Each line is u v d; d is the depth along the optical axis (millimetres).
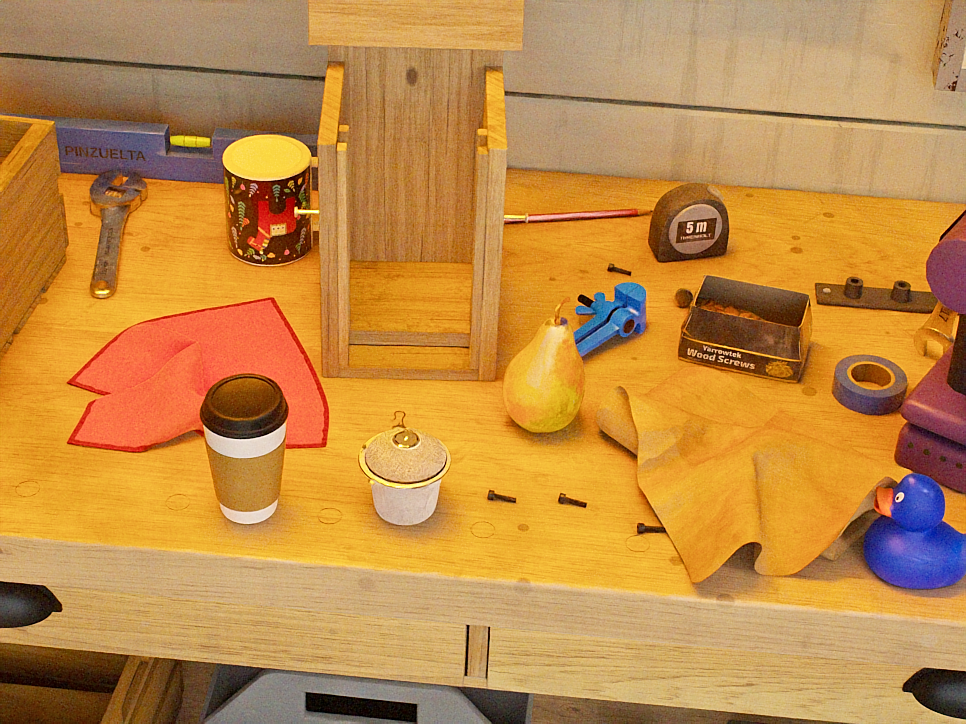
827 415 1484
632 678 1429
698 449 1418
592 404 1483
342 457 1415
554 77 1748
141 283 1608
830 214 1753
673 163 1792
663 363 1536
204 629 1442
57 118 1747
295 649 1446
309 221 1641
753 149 1774
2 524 1335
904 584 1306
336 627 1427
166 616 1437
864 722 1433
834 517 1361
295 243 1634
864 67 1711
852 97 1731
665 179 1803
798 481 1382
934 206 1773
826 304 1619
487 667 1475
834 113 1743
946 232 1300
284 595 1334
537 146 1795
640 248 1688
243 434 1278
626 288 1561
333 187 1392
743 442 1396
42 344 1525
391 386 1494
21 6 1758
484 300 1456
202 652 1458
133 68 1790
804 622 1300
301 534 1338
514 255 1670
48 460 1398
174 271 1626
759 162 1782
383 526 1349
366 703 2017
